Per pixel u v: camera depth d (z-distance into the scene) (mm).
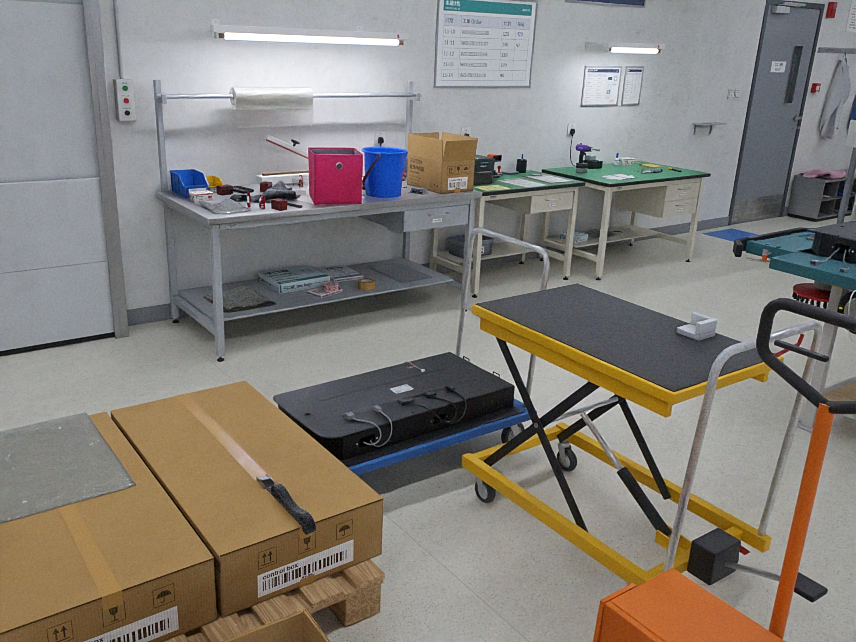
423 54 5443
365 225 5573
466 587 2634
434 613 2510
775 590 2690
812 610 2603
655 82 6897
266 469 2599
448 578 2673
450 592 2607
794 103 8224
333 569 2430
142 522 2299
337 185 4433
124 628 2061
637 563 2794
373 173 4672
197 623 2191
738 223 8290
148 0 4329
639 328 2722
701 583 2706
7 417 3629
